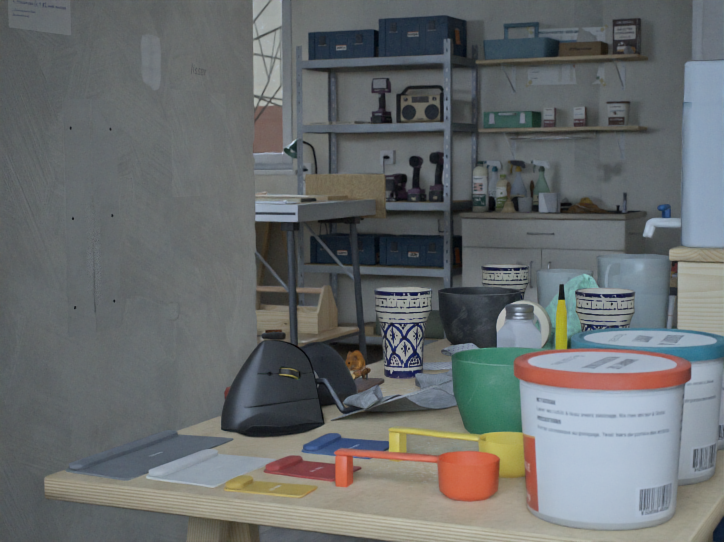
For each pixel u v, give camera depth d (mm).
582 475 1064
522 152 7265
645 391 1051
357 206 5837
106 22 3064
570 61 6972
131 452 1356
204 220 3480
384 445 1381
